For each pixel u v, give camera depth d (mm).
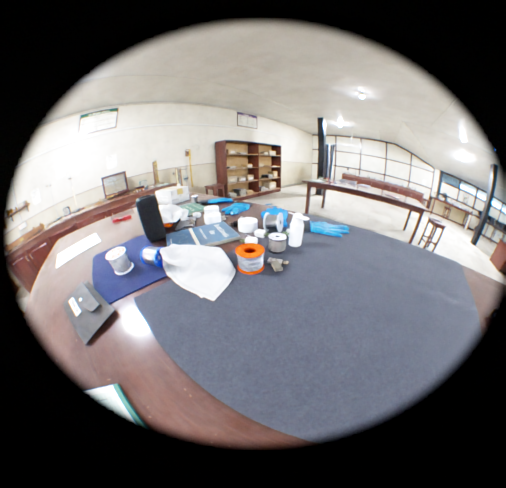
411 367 76
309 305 261
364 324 198
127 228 606
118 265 301
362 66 536
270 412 70
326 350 167
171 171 2795
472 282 160
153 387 84
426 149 2382
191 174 3098
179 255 396
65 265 289
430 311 166
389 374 86
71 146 891
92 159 1391
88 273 290
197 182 3383
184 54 468
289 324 225
